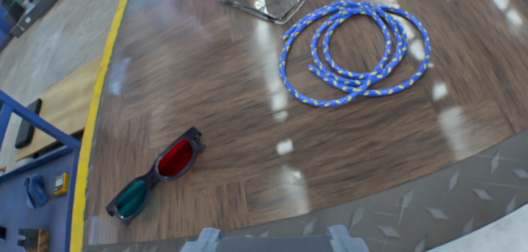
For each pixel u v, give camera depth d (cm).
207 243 14.4
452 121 22.7
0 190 119.3
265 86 33.5
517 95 20.5
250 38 38.5
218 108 34.7
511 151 18.8
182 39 44.8
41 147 129.1
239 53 37.9
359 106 27.6
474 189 19.1
